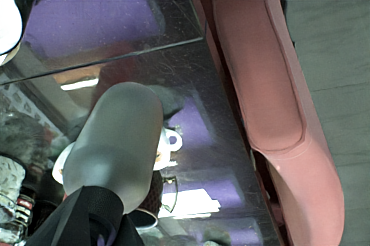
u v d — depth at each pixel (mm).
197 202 742
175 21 396
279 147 391
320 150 422
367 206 2306
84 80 479
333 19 1231
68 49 438
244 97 446
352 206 2317
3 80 488
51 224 154
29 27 415
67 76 474
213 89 477
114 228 174
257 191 693
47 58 451
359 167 1950
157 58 440
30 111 538
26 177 702
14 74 477
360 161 1903
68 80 480
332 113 1614
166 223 842
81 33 417
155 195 578
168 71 456
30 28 416
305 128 398
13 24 250
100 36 419
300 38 1302
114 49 433
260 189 689
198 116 524
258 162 1128
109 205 177
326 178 444
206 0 691
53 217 158
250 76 461
